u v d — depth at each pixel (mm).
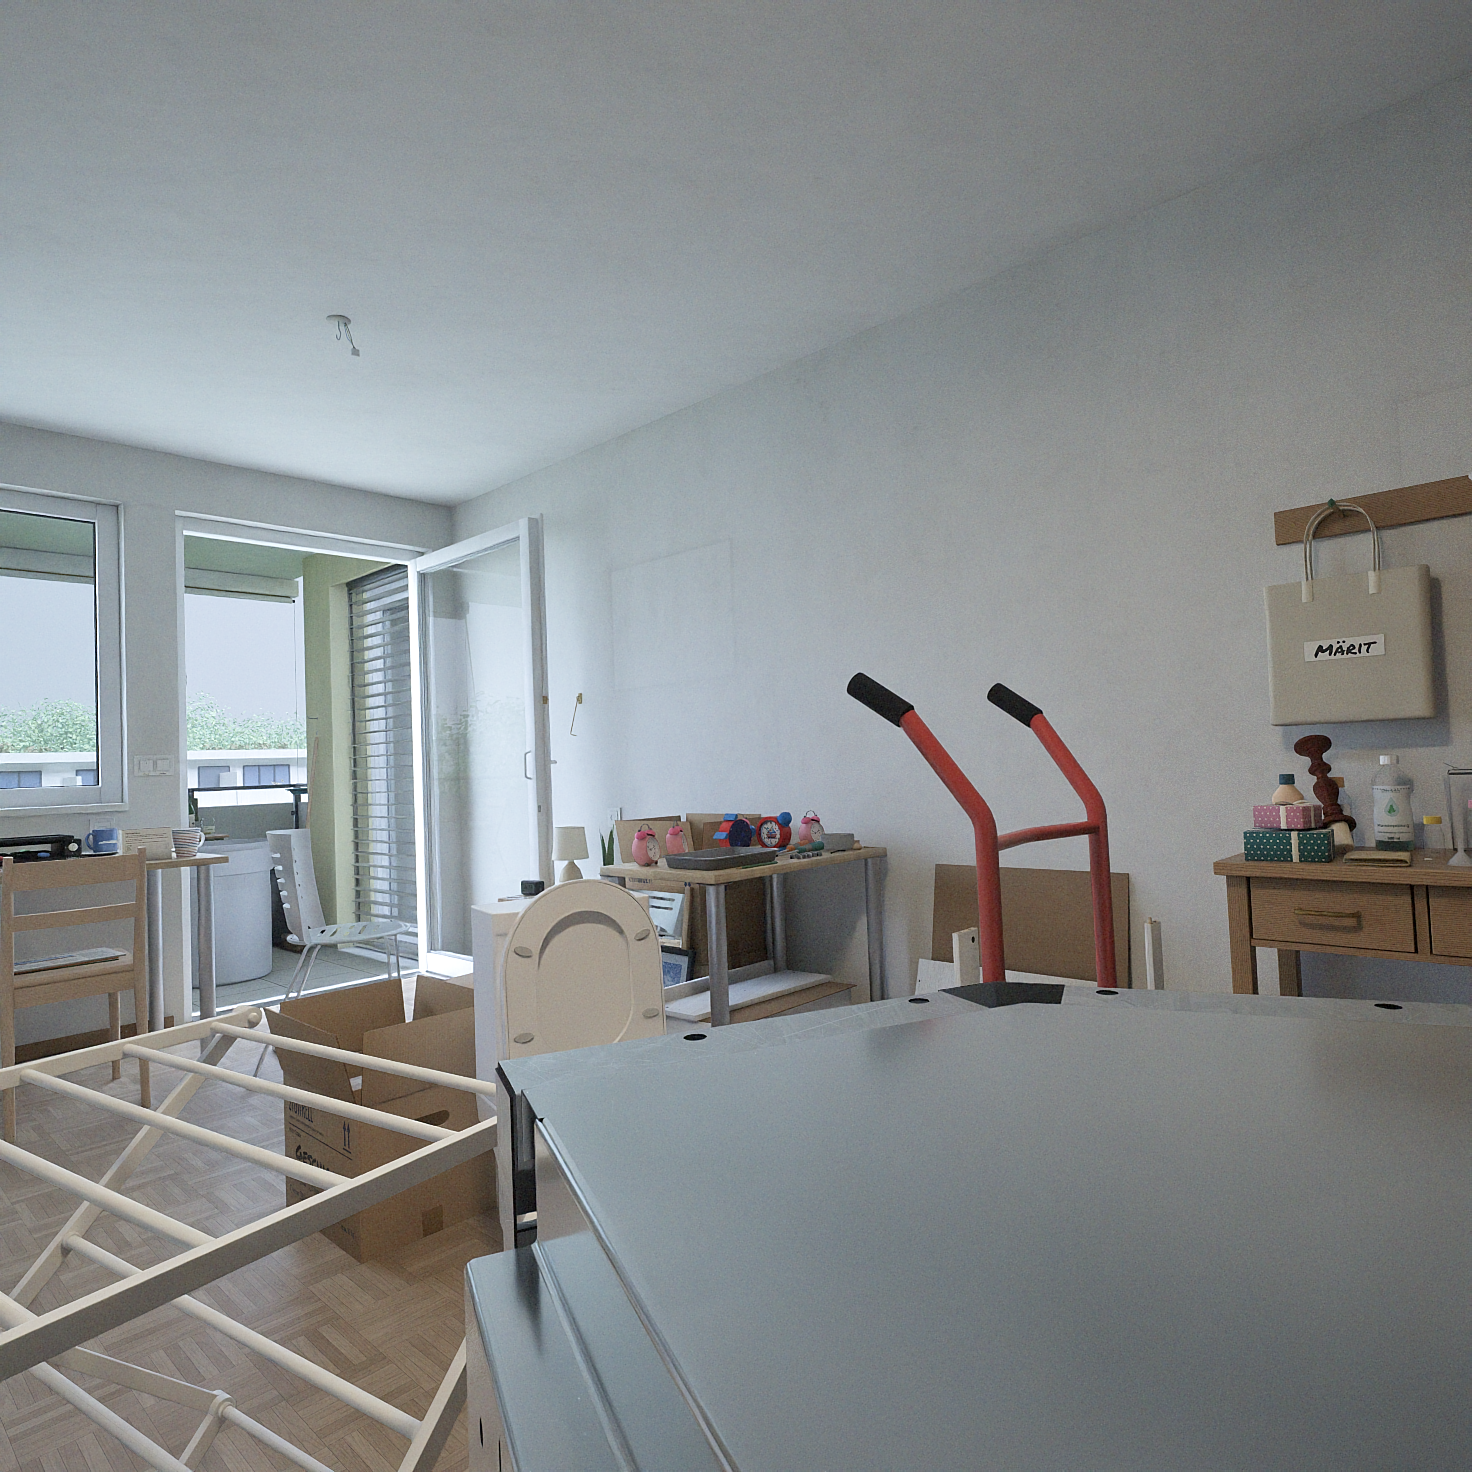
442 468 4300
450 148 2115
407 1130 794
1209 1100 321
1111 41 1875
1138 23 1831
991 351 2776
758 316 2965
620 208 2366
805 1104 332
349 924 3514
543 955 1807
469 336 3021
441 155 2137
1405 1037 380
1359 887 1789
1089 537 2572
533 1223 401
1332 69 1978
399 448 4017
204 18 1730
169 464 3965
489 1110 1823
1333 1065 350
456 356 3161
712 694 3585
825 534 3206
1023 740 2706
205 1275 579
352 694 5708
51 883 2764
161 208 2291
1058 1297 208
